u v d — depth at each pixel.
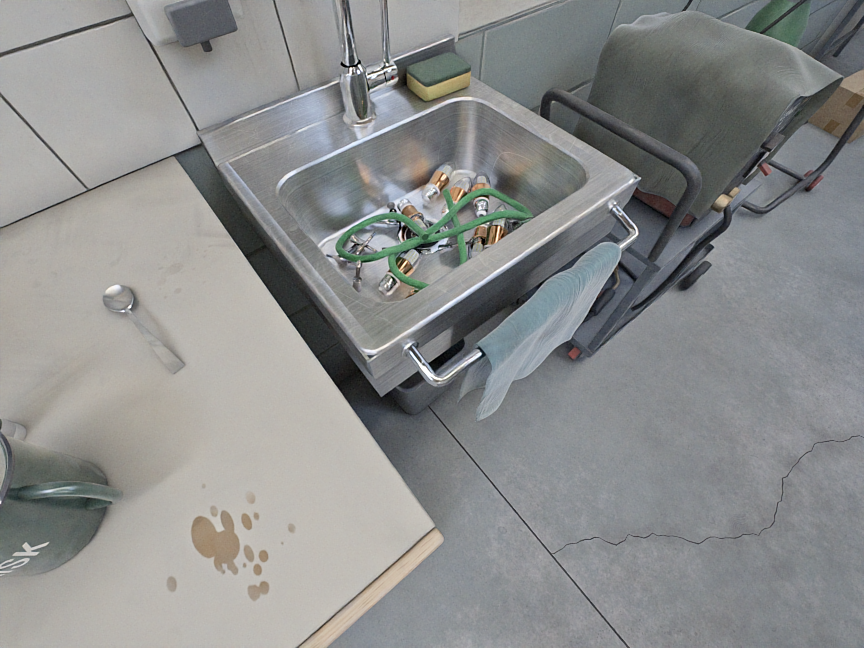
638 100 0.781
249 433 0.318
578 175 0.551
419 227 0.586
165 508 0.289
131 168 0.493
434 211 0.680
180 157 0.530
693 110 0.710
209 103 0.500
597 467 1.155
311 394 0.335
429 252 0.628
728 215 0.828
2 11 0.340
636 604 0.977
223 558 0.271
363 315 0.410
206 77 0.478
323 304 0.420
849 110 1.914
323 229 0.633
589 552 1.040
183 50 0.445
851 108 1.904
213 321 0.376
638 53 0.739
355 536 0.278
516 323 0.438
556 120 1.050
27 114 0.397
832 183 1.809
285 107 0.551
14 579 0.265
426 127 0.631
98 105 0.430
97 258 0.422
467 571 1.022
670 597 0.983
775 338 1.374
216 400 0.334
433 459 1.175
